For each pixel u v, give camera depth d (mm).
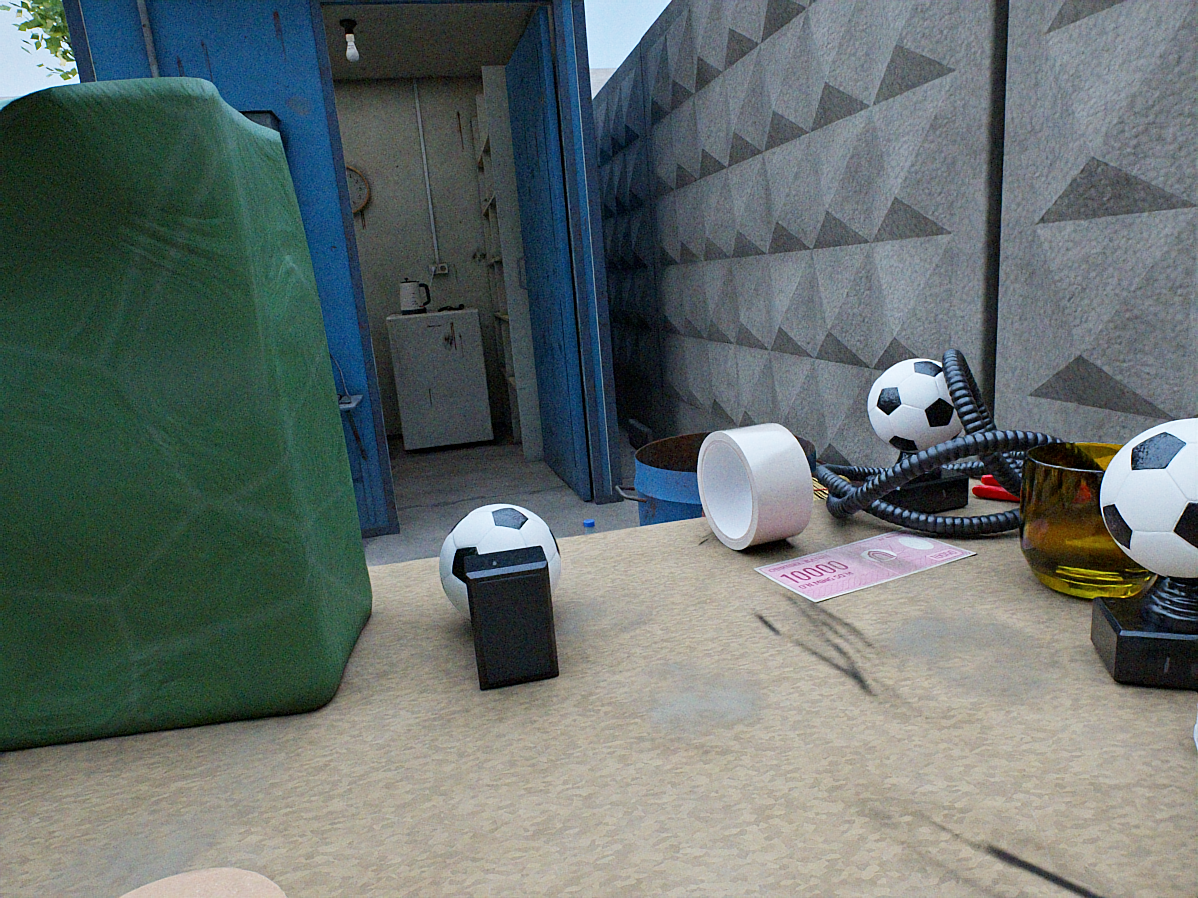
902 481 535
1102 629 391
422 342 4509
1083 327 1207
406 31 3902
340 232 2876
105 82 325
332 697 425
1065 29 1202
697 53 2620
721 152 2588
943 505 637
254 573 384
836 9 1794
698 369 3082
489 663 413
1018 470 640
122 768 375
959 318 1520
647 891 273
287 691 402
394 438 5189
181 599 387
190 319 358
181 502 373
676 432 3560
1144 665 366
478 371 4613
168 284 354
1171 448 345
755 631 460
